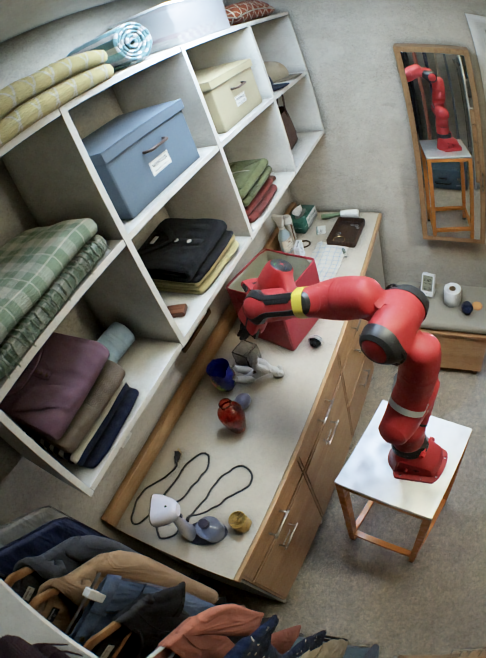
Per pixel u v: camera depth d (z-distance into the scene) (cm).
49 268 79.9
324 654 57.5
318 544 194.2
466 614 128.9
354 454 143.6
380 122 193.3
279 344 181.3
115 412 104.9
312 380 164.2
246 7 137.1
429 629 132.1
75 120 112.8
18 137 67.1
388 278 267.0
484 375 232.1
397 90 175.1
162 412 165.2
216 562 119.9
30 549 71.0
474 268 229.2
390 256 253.8
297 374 168.7
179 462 154.1
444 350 230.1
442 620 133.2
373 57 166.9
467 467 194.9
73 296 85.6
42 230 94.8
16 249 90.3
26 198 101.1
